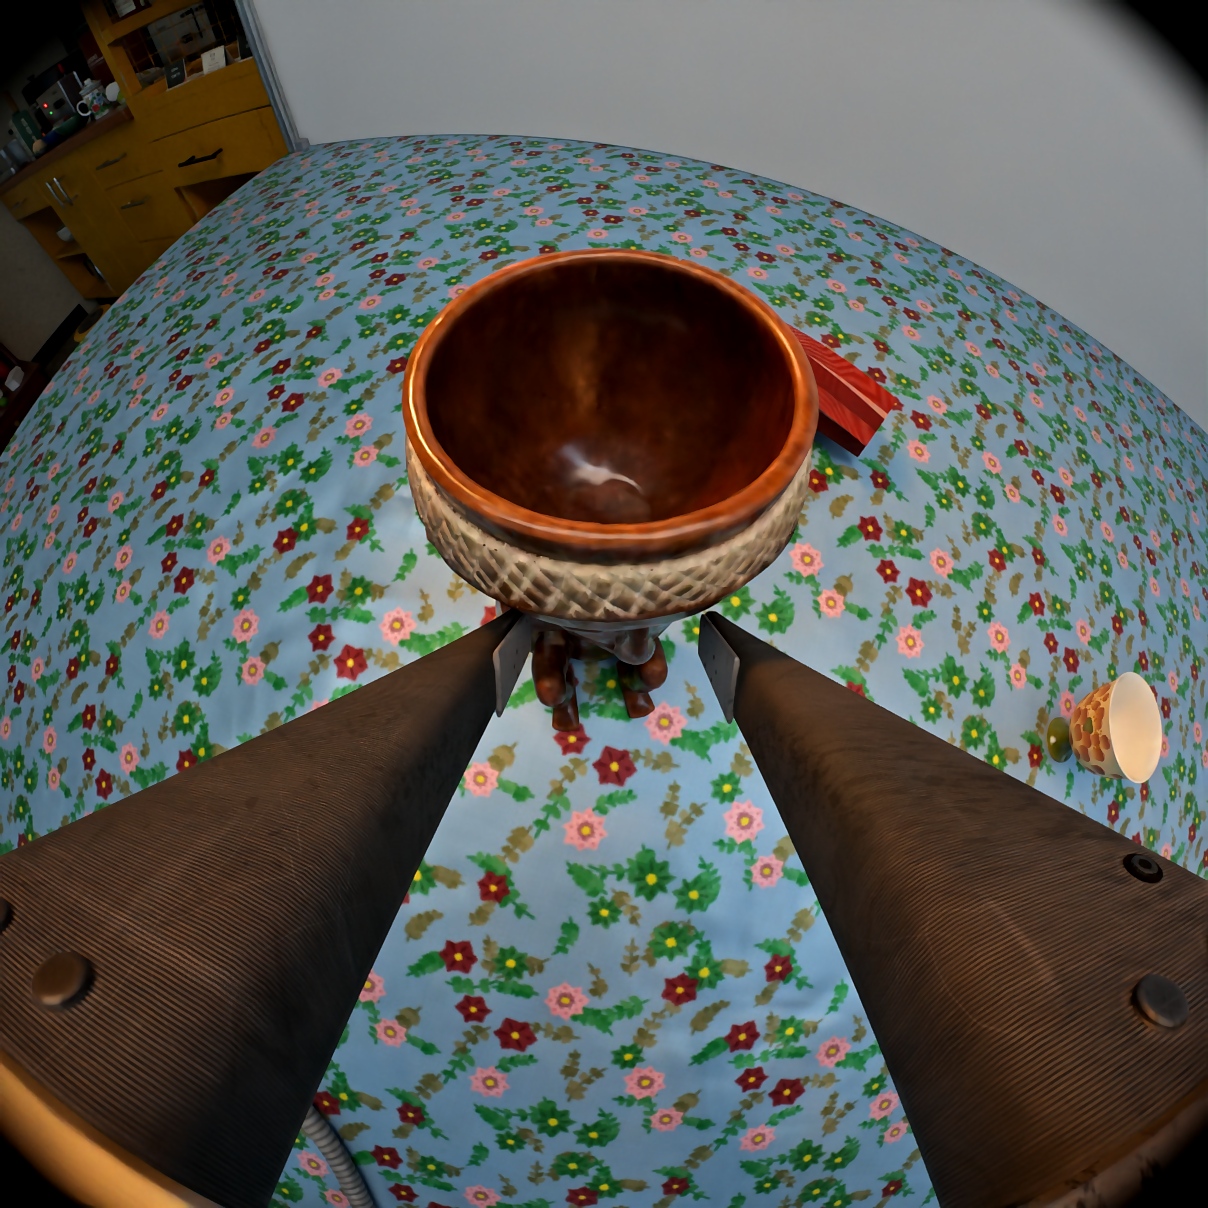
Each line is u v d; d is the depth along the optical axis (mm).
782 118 384
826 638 270
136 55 519
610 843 232
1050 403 359
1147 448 358
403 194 433
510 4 311
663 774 245
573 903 222
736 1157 167
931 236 441
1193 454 372
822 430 300
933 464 317
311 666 257
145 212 855
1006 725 254
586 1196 157
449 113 470
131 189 761
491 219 406
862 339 360
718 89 374
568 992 205
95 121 544
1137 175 215
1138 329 366
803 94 346
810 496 302
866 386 271
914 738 51
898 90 296
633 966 211
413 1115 173
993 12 165
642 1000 204
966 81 248
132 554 277
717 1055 193
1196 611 289
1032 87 213
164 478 299
